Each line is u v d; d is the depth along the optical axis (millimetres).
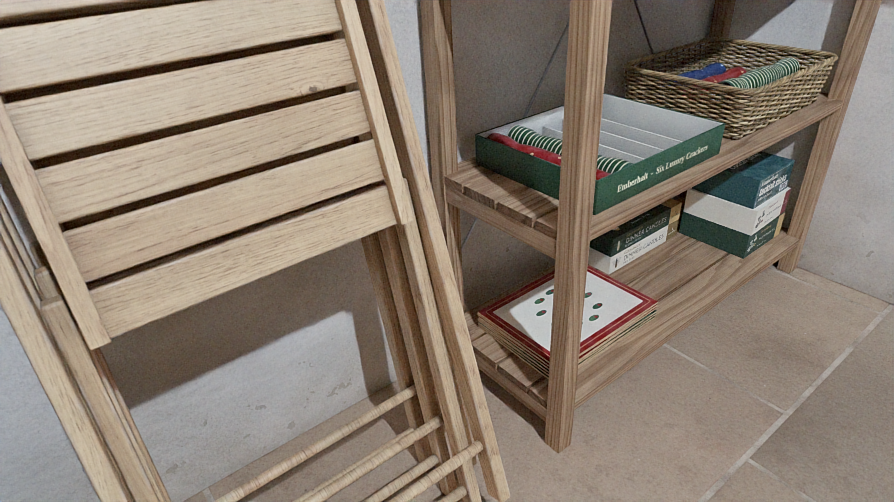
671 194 913
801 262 1460
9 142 462
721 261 1333
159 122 535
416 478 992
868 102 1224
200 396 915
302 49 604
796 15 1272
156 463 913
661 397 1121
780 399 1103
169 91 537
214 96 560
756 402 1099
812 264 1440
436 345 780
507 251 1258
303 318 983
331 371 1071
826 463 979
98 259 518
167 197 594
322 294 988
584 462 1003
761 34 1342
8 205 658
